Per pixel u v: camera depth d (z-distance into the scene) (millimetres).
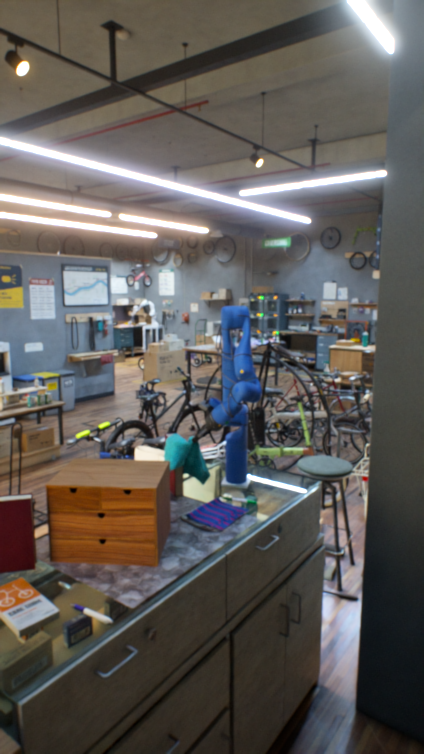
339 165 7366
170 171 9085
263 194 11209
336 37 3936
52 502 1467
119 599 1318
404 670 2017
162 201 9006
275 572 1856
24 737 1008
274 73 4287
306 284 11941
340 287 11450
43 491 4580
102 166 6350
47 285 7601
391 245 1821
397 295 1832
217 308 13593
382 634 2053
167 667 1374
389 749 1988
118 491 1445
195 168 8791
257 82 4462
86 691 1135
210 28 4178
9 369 6826
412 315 1810
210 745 1555
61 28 4177
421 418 1841
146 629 1284
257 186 7825
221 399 8374
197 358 12537
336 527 3047
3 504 1411
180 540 1632
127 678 1244
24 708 1001
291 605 1944
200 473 2002
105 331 8568
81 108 4432
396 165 1773
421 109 1701
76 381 8229
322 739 2033
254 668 1744
